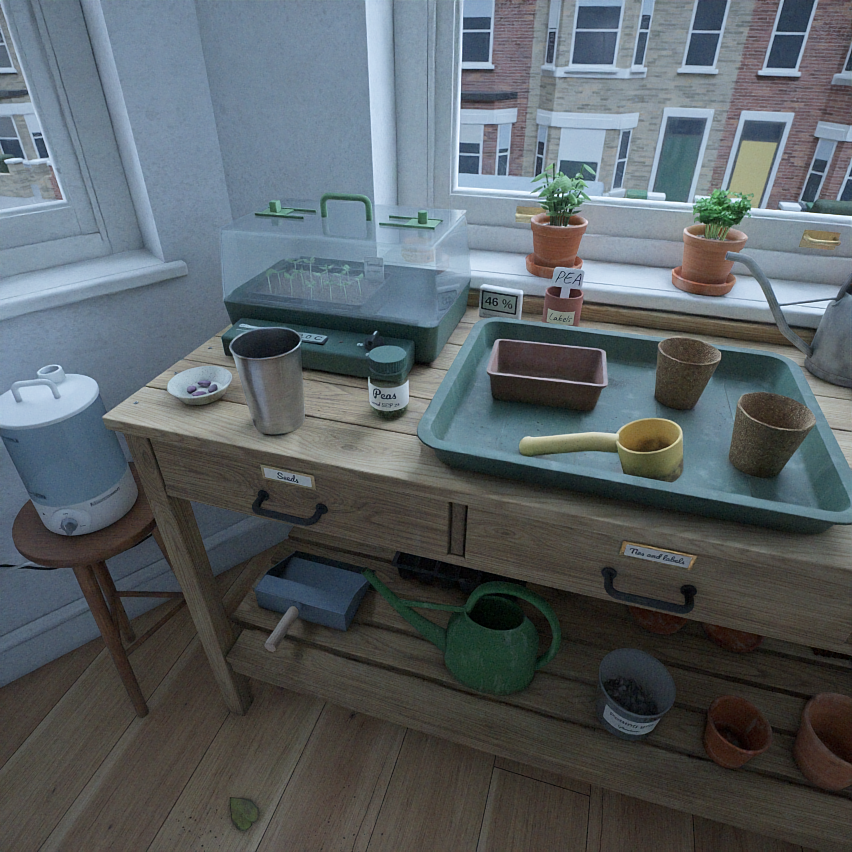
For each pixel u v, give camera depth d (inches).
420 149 44.35
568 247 40.30
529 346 33.49
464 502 25.94
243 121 42.25
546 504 24.83
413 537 29.23
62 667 53.14
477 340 34.76
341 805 43.46
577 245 40.73
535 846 41.08
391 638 45.64
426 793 44.17
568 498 25.14
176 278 46.31
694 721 39.74
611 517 24.12
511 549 27.55
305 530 55.76
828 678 42.24
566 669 43.25
